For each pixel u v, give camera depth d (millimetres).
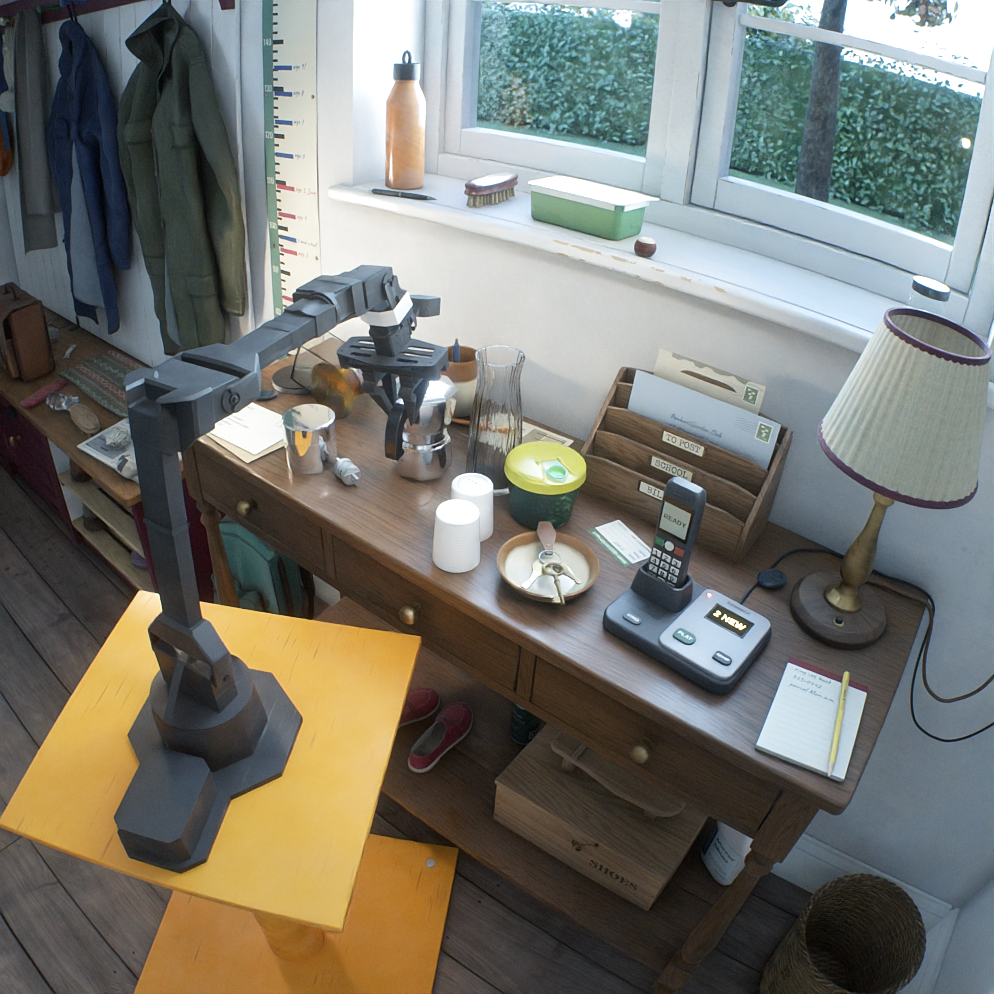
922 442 684
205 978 1147
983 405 678
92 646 1829
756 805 792
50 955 1128
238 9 1294
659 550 875
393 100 1221
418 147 1277
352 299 852
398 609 1064
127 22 1523
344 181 1345
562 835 1231
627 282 1087
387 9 1197
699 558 1007
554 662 865
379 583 1065
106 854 700
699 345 1060
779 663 851
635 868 1148
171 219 1587
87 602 1960
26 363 2026
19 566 2052
